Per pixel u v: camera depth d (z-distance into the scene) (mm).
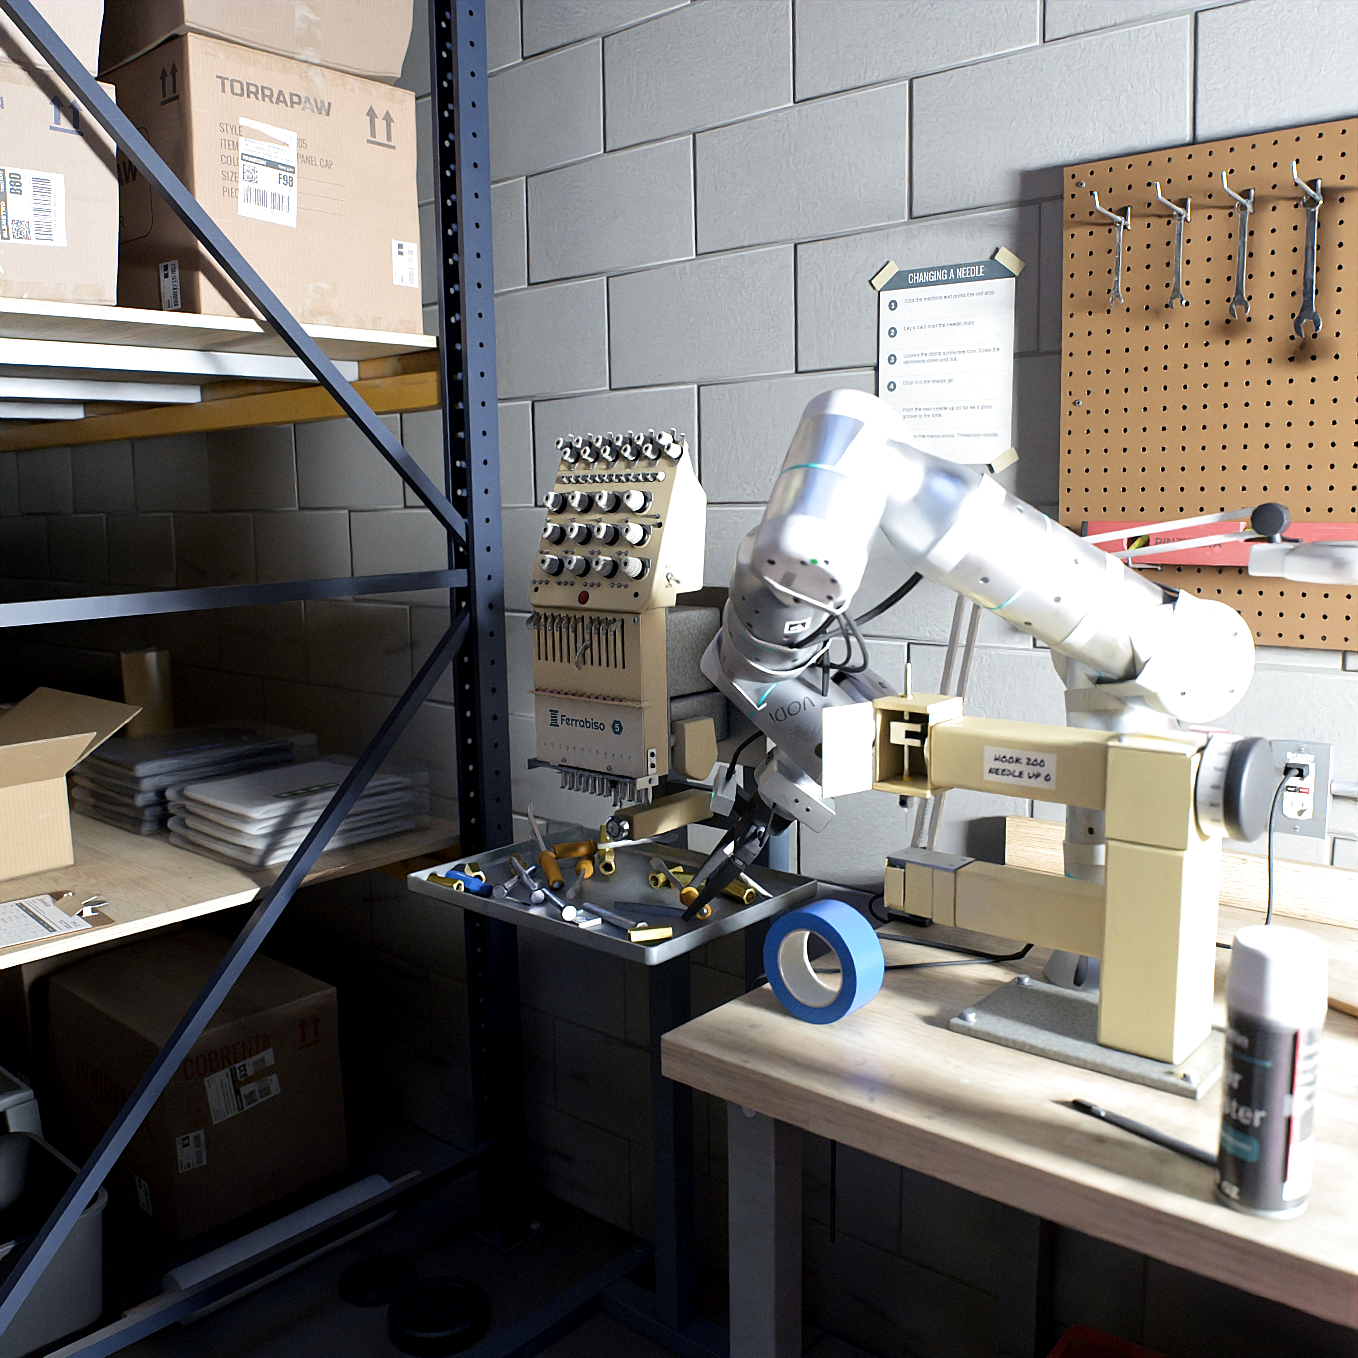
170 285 1978
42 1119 2912
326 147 2068
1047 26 1644
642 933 1561
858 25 1826
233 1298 2243
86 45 1783
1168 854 1117
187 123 1902
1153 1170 983
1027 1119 1071
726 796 1566
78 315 1757
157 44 1931
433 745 2696
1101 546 1604
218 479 3146
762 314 2004
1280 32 1460
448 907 2732
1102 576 1178
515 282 2363
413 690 2190
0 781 2058
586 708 1752
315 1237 2114
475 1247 2438
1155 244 1565
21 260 1726
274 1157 2589
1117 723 1305
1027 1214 1790
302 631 2975
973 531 1129
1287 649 1546
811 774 1458
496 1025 2358
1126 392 1640
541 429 2362
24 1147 2123
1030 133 1679
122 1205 2586
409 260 2221
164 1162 2442
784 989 1298
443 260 2213
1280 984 884
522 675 2481
